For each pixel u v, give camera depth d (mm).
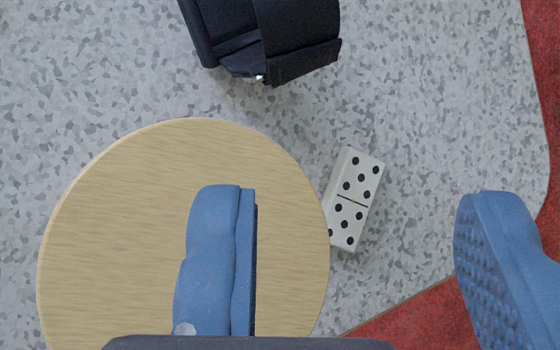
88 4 322
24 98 314
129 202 272
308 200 305
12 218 318
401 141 401
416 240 412
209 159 284
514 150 436
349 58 381
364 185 382
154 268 279
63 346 268
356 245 385
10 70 311
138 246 276
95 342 273
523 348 133
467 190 424
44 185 322
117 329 276
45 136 320
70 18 319
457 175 420
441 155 413
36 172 320
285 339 81
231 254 148
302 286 308
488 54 420
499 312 148
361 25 382
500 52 423
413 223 410
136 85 335
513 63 428
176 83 343
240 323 132
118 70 330
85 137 327
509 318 140
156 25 335
